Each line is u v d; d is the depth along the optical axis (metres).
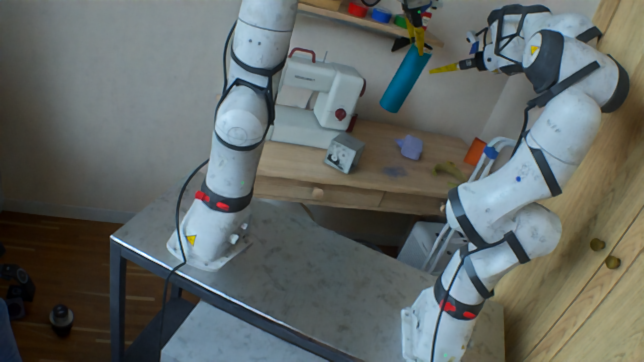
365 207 1.681
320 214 2.344
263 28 0.827
